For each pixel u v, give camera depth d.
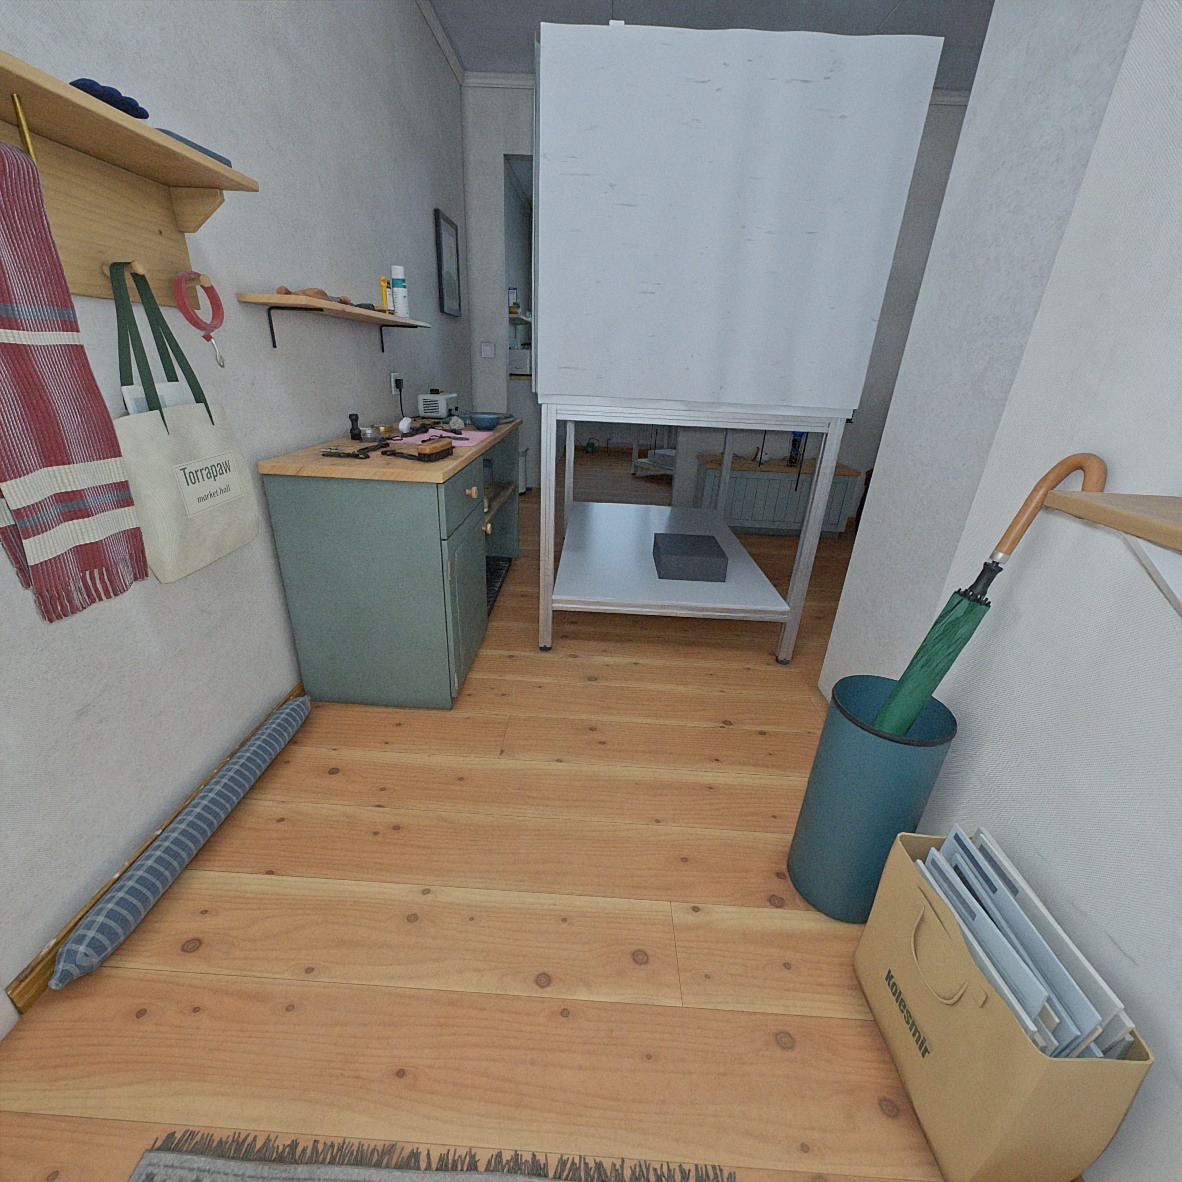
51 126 0.769
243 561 1.348
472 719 1.597
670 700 1.733
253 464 1.366
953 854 0.812
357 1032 0.853
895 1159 0.743
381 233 2.043
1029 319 1.008
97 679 0.965
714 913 1.065
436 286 2.724
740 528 3.503
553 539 1.812
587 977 0.944
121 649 1.011
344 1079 0.797
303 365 1.566
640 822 1.267
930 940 0.759
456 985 0.922
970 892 0.762
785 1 2.227
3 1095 0.763
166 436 0.968
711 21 2.378
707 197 1.397
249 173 1.290
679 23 2.403
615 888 1.106
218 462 1.092
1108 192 0.732
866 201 1.381
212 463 1.075
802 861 1.092
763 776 1.429
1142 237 0.682
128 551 0.856
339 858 1.142
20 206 0.671
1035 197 1.010
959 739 0.964
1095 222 0.750
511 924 1.026
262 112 1.325
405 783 1.349
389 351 2.181
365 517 1.399
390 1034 0.852
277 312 1.430
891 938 0.855
